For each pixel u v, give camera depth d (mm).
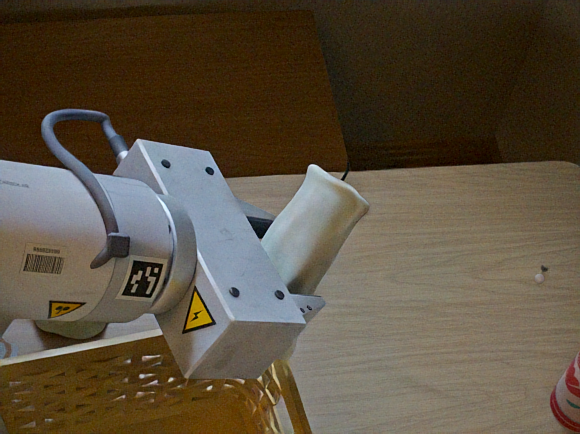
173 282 621
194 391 837
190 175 682
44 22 1447
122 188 604
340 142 1390
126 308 605
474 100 1814
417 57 1708
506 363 909
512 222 988
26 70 1399
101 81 1402
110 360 777
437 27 1659
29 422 808
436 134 1874
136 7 1536
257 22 1486
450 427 872
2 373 756
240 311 615
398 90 1766
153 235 600
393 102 1789
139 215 598
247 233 674
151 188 662
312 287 718
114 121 1369
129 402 821
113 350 773
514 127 1811
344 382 884
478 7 1636
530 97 1737
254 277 646
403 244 962
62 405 805
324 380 883
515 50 1727
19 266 544
